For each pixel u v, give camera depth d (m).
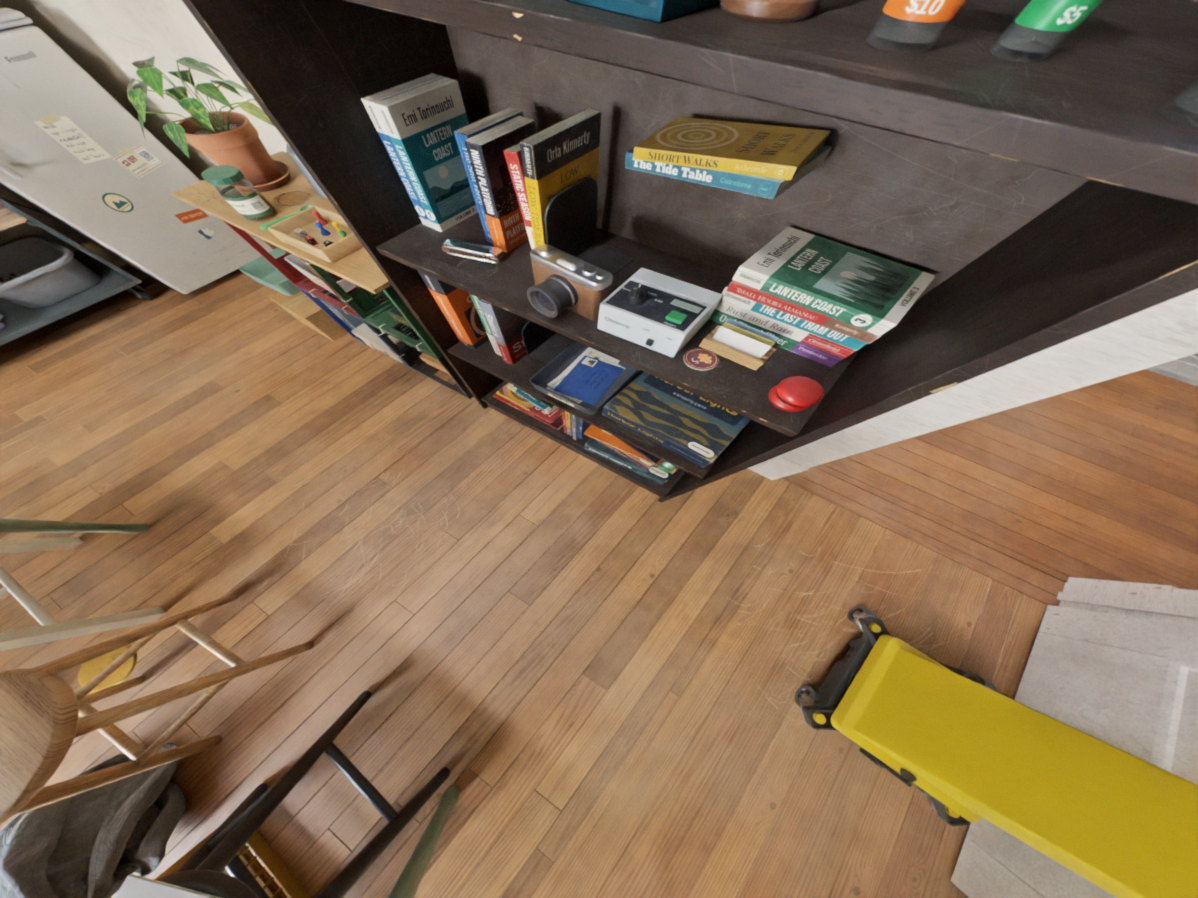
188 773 0.848
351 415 1.308
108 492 1.165
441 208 0.579
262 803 0.611
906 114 0.164
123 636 0.757
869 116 0.170
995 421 1.321
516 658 0.962
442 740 0.881
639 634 0.991
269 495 1.165
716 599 1.034
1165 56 0.179
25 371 1.386
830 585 1.054
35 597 1.020
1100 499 1.185
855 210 0.407
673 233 0.554
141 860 0.737
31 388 1.350
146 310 1.541
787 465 1.057
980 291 0.312
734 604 1.028
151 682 0.930
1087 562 1.091
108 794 0.784
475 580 1.052
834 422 0.365
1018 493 1.192
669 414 0.766
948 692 0.712
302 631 0.987
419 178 0.520
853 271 0.412
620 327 0.476
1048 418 1.330
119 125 1.130
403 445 1.253
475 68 0.488
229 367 1.404
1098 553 1.104
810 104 0.177
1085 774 0.514
